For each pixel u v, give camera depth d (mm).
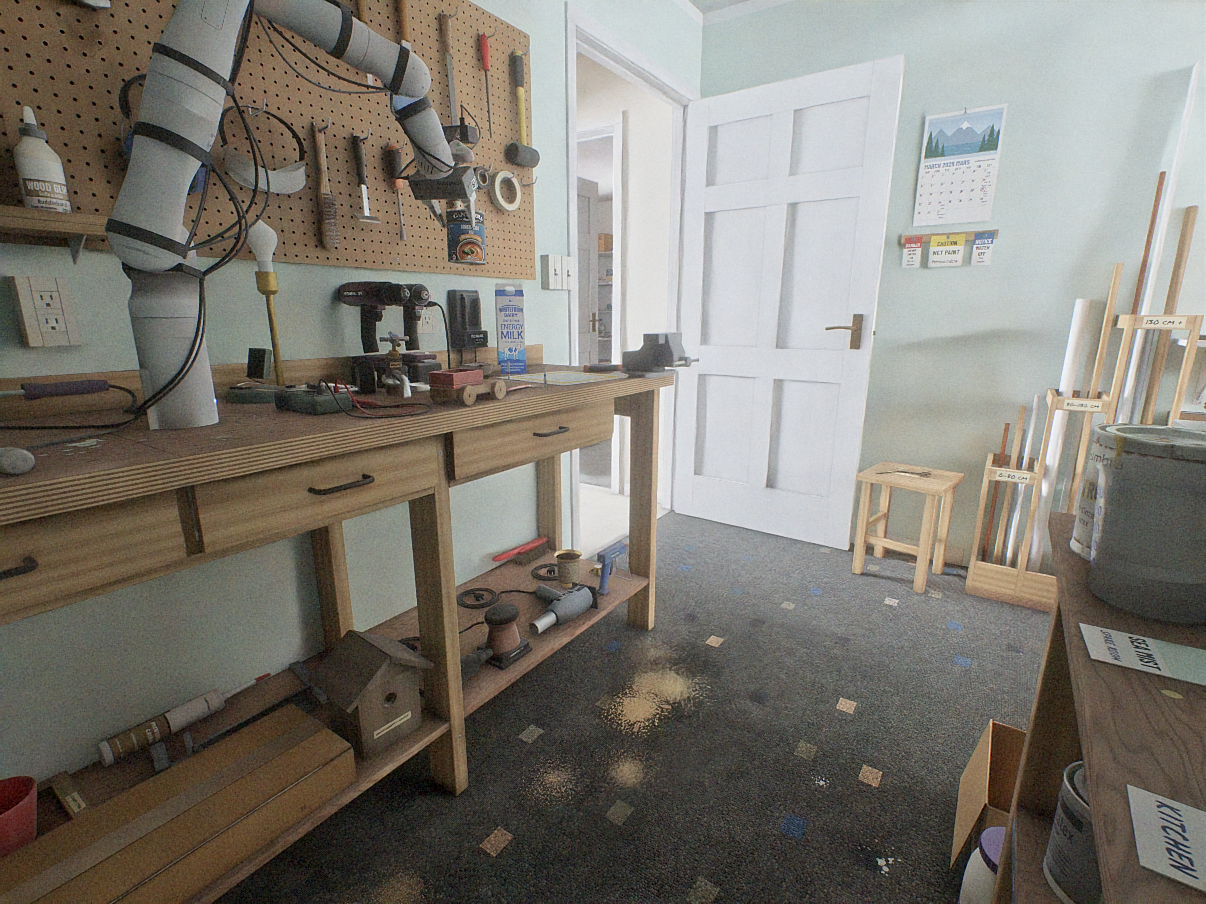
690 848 1210
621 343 3343
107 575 725
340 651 1222
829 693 1705
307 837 1233
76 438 840
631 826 1262
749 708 1639
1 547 642
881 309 2552
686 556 2660
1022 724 1579
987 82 2197
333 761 1075
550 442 1410
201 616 1304
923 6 2260
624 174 3120
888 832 1249
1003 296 2299
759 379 2795
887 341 2564
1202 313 1997
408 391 1220
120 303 1109
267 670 1447
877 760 1450
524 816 1286
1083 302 2137
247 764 1052
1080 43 2034
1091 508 560
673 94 2646
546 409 1337
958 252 2342
